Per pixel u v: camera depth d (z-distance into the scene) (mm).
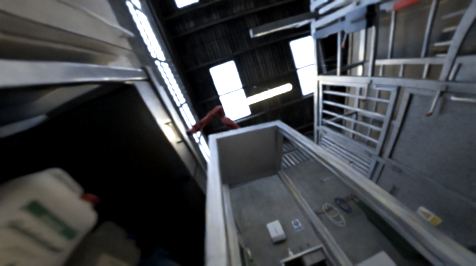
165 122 552
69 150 496
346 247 1957
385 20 1324
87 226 256
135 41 1627
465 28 478
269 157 842
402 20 1167
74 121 451
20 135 409
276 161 835
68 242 210
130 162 568
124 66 1229
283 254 2201
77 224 237
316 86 1758
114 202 654
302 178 3487
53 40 224
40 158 454
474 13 451
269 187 3592
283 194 3267
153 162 587
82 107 436
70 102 484
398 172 1028
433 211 814
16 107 416
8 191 164
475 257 132
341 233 2157
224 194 756
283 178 787
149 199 687
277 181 3680
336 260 403
